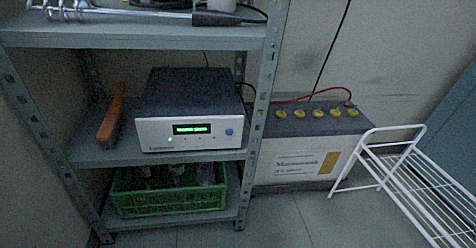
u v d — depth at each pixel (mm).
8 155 466
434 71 1031
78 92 747
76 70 739
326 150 920
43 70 580
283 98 1012
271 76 504
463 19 889
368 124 890
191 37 431
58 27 413
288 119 883
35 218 537
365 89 1042
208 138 609
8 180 465
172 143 603
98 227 804
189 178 984
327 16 810
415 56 967
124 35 413
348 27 846
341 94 1042
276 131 819
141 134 570
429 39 924
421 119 1224
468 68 946
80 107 757
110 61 806
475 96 931
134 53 800
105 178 940
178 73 750
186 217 854
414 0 816
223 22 473
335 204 1076
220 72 776
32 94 539
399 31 884
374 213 1050
